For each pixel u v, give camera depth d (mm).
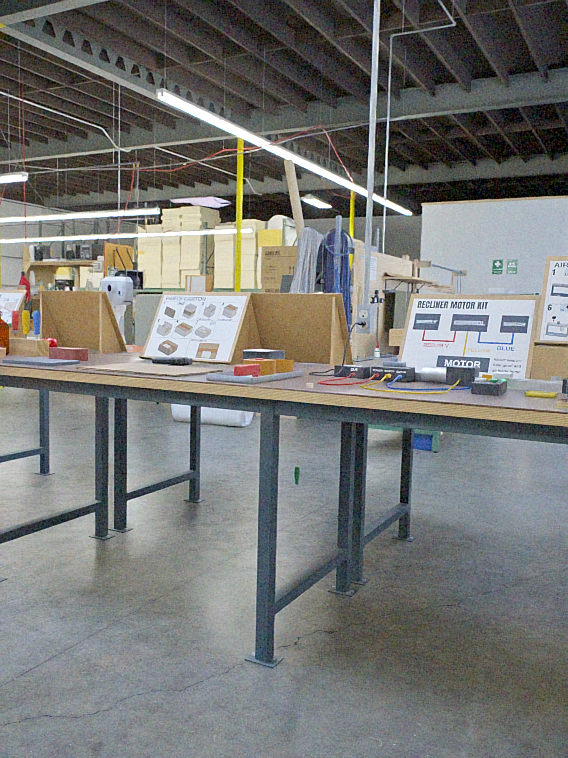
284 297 2837
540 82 11165
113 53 10508
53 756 1672
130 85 10869
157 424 6544
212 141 15731
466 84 11413
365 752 1718
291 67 11179
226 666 2116
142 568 2899
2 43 10633
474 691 2011
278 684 2022
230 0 8456
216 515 3678
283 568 2940
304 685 2020
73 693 1947
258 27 9929
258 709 1892
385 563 3031
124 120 14021
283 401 2049
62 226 23597
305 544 3253
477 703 1949
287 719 1849
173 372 2326
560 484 4569
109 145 15376
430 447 5586
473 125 14490
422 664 2159
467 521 3686
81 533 3328
